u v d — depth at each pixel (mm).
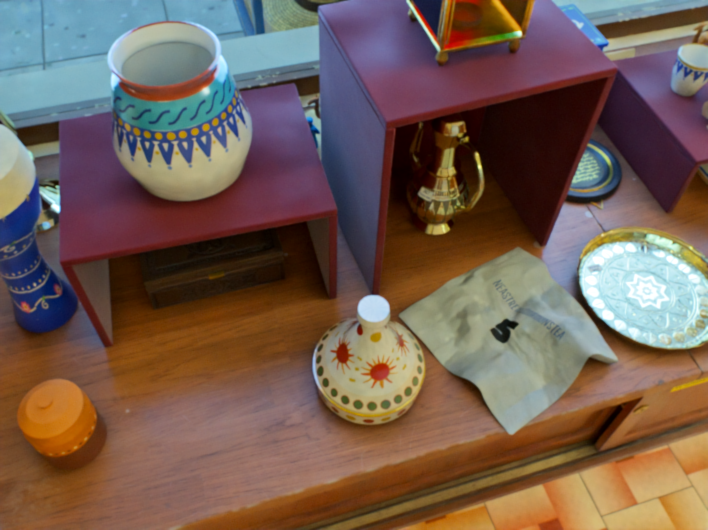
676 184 1061
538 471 1207
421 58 796
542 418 877
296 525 1119
